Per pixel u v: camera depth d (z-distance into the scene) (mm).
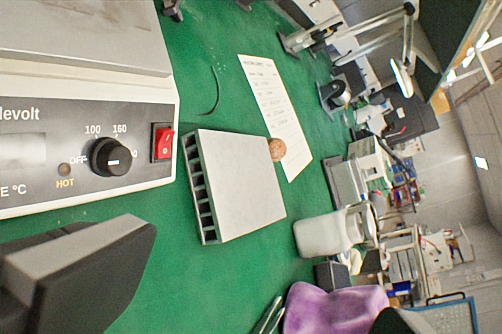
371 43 1188
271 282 295
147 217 209
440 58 937
